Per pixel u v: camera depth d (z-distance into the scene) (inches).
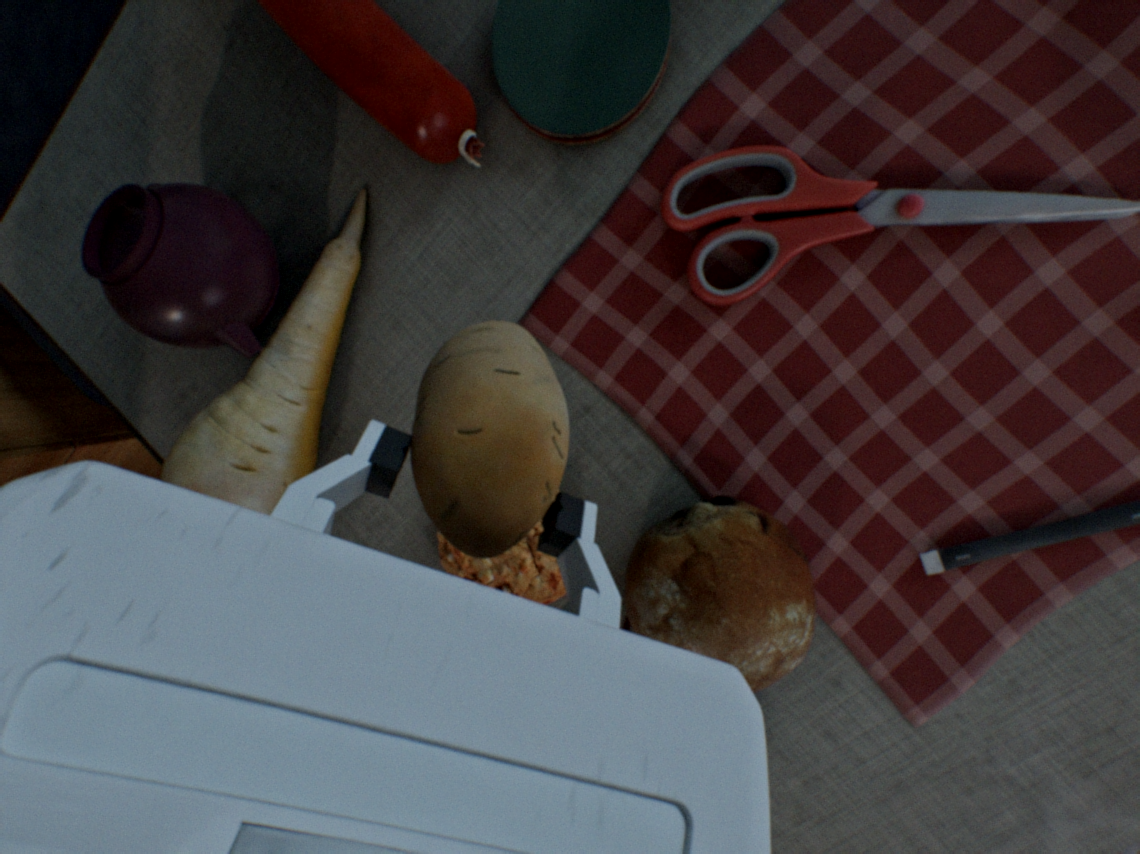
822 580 11.36
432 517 6.40
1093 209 9.32
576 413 11.98
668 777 5.10
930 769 11.50
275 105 12.40
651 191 10.94
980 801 11.39
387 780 4.25
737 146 10.51
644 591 10.33
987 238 9.89
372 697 4.46
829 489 11.08
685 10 10.38
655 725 5.34
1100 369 9.83
